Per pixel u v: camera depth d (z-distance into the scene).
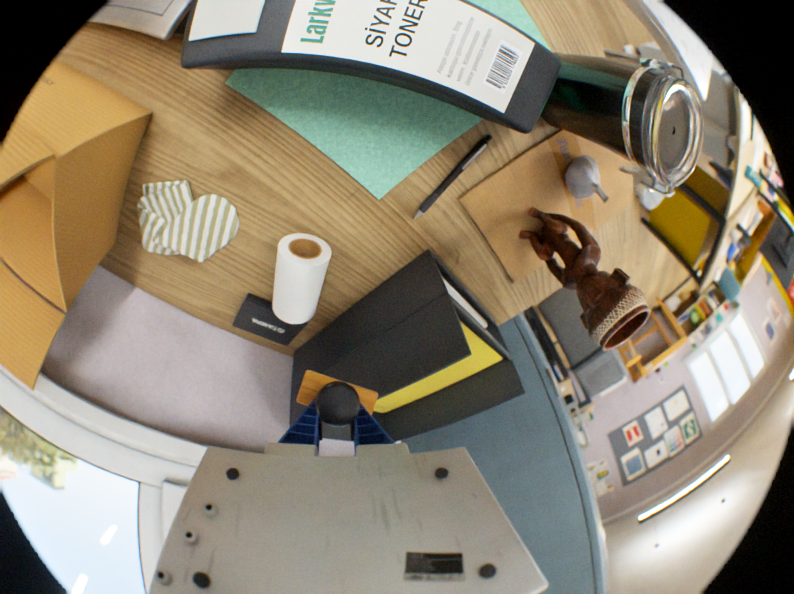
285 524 0.065
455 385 0.493
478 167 0.248
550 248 0.297
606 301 0.192
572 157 0.224
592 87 0.092
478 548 0.060
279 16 0.064
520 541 0.059
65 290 0.120
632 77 0.054
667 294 2.130
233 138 0.183
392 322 0.325
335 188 0.254
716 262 0.502
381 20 0.078
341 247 0.319
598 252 0.230
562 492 0.319
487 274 0.390
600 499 2.031
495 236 0.325
